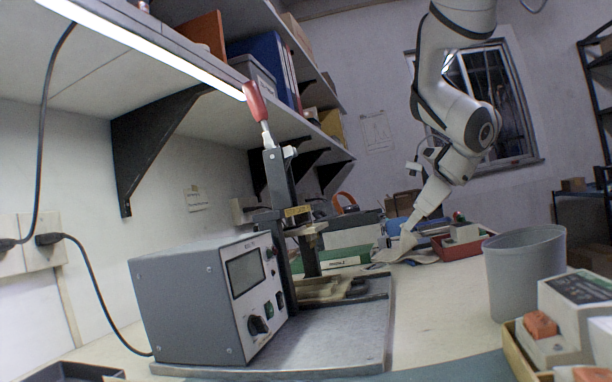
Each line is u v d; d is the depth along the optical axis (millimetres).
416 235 1089
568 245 2156
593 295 173
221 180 1103
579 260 1862
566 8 2105
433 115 642
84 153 568
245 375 317
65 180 513
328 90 1904
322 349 342
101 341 481
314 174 2413
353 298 483
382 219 1141
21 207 412
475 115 583
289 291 477
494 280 312
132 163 628
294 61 1412
